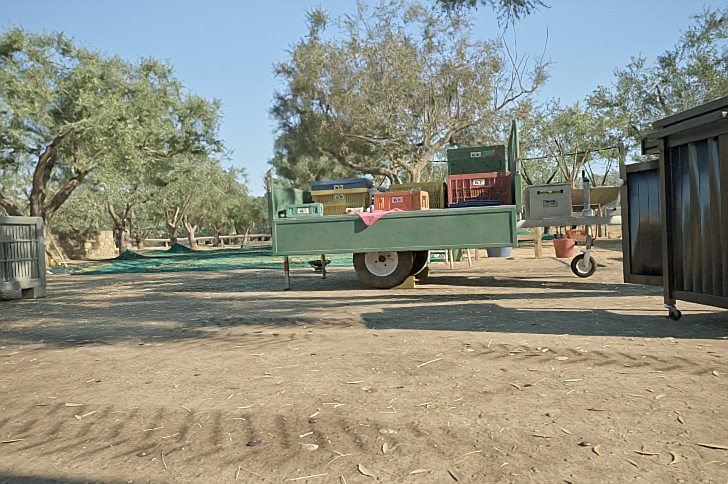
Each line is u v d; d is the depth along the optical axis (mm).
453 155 4676
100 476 999
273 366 1795
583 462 963
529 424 1159
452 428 1155
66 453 1121
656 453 982
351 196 4878
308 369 1732
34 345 2396
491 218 3755
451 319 2553
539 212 4057
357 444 1093
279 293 4126
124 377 1736
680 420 1139
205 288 4869
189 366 1844
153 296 4365
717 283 2005
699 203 2081
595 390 1370
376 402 1360
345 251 4020
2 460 1100
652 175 2362
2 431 1277
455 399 1353
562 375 1518
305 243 4111
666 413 1185
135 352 2132
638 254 2456
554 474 921
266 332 2450
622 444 1033
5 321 3253
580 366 1608
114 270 8684
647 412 1198
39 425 1308
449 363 1724
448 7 6689
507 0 5901
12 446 1176
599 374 1512
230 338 2339
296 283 4955
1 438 1230
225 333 2473
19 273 4521
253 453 1071
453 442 1078
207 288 4858
